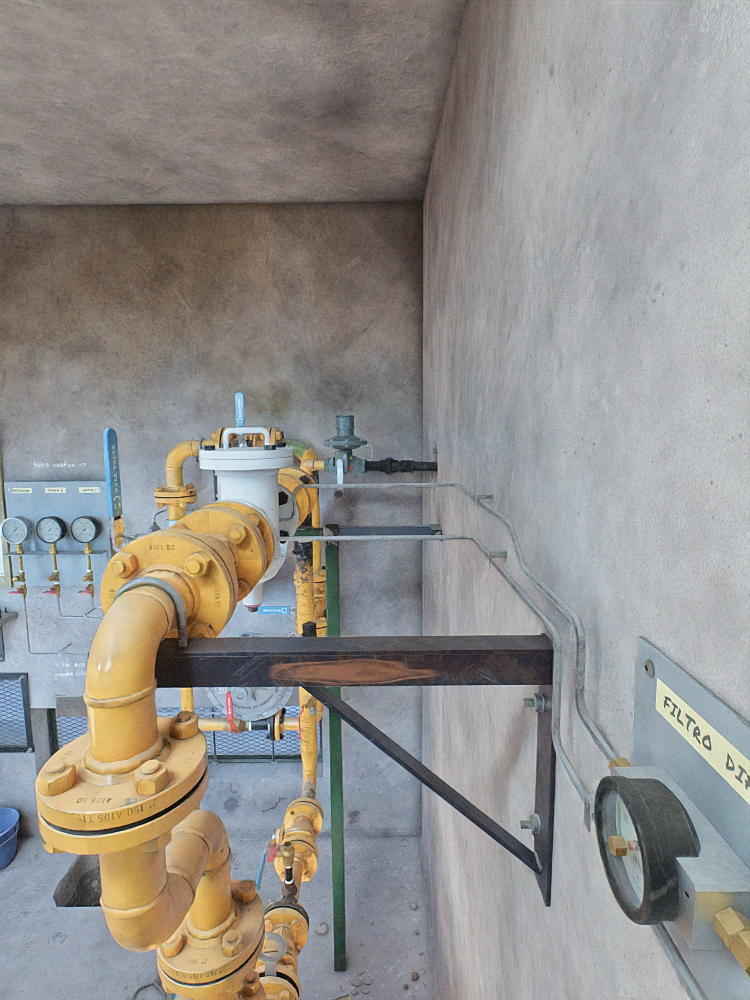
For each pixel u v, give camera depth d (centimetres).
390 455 223.4
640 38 38.6
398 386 219.8
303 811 176.6
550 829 59.5
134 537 207.8
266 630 233.1
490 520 91.0
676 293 34.3
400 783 242.2
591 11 47.2
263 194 203.2
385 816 244.3
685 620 33.6
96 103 144.9
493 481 88.4
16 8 111.8
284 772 245.6
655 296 36.9
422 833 241.4
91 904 241.4
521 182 70.1
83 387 220.1
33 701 237.5
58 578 222.5
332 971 184.1
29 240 212.8
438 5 112.0
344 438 181.8
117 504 73.7
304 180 191.8
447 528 146.6
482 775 100.1
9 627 233.2
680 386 34.0
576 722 52.3
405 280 214.5
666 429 35.6
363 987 178.8
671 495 35.1
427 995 176.1
